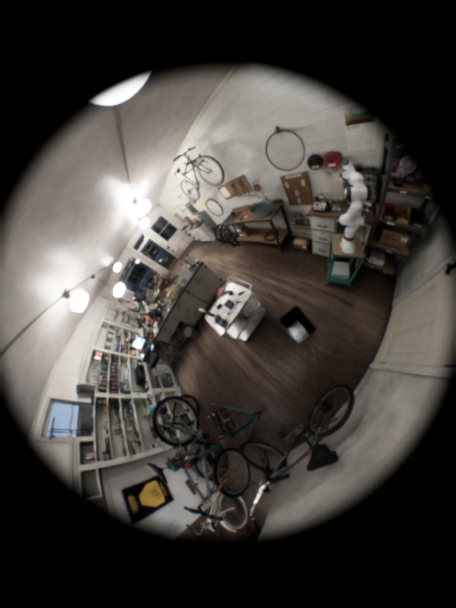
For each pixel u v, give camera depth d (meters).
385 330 0.653
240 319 1.657
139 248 4.769
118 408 1.152
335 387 0.801
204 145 0.978
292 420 0.971
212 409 1.706
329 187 0.759
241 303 1.364
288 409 1.084
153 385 2.262
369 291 0.928
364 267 1.035
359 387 0.631
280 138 0.530
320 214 0.959
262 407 1.288
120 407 1.175
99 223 1.044
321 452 0.276
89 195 0.485
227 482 0.723
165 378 2.665
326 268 1.489
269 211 1.526
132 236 4.196
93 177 0.362
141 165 0.830
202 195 2.489
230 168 1.342
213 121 0.524
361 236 0.791
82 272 1.302
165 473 0.627
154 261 5.510
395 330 0.476
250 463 0.564
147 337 2.331
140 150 0.542
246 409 1.404
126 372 2.073
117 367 1.851
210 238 4.189
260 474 0.660
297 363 1.316
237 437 1.209
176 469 0.356
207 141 0.888
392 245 0.466
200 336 2.672
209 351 2.337
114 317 3.124
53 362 0.704
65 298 0.904
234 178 1.545
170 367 2.862
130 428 1.028
